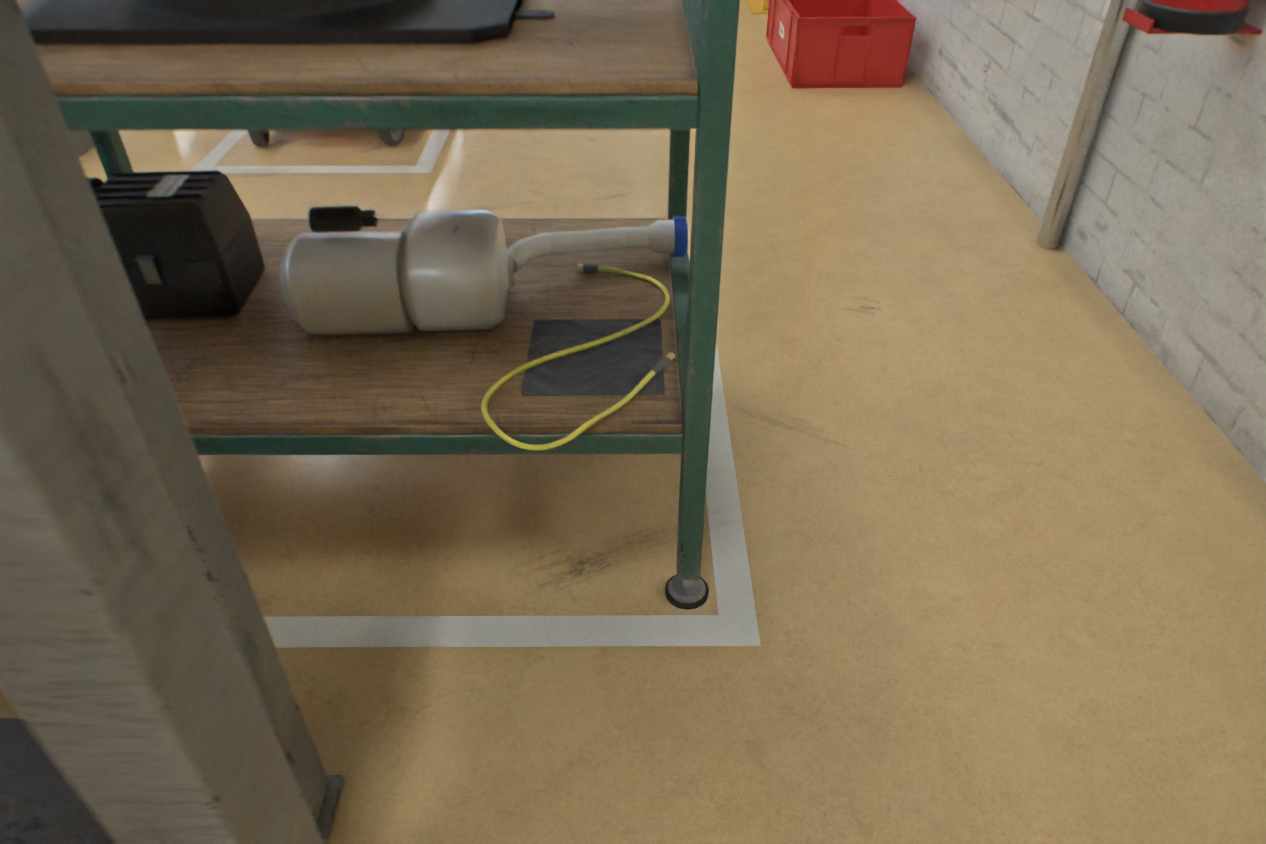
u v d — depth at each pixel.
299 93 0.762
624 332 1.133
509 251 1.150
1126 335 1.698
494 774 0.977
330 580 1.203
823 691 1.062
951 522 1.292
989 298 1.811
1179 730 1.020
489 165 2.380
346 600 1.175
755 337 1.693
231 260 1.158
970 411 1.506
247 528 1.283
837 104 2.779
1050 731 1.019
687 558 1.123
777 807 0.947
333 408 1.016
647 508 1.316
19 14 0.470
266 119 0.774
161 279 1.134
